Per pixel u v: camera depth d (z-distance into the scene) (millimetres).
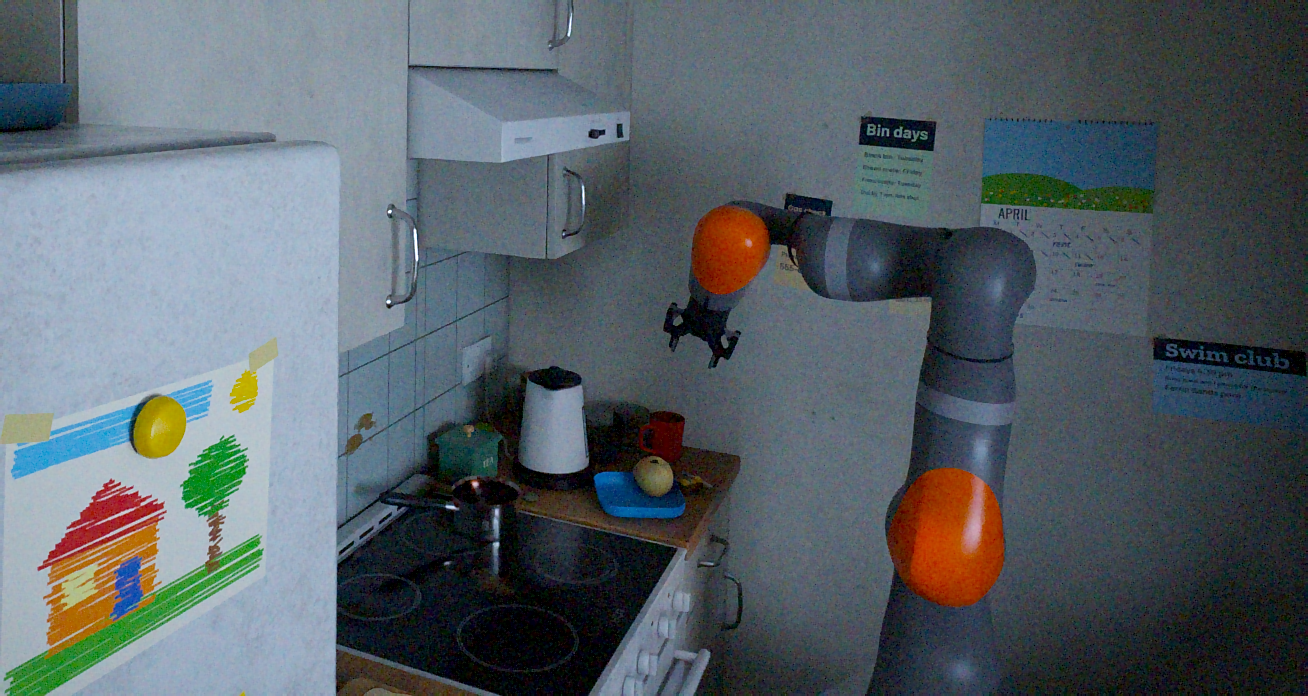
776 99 2257
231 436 632
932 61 2111
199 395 603
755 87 2277
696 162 2345
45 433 501
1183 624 1962
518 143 1416
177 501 590
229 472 631
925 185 2127
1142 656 1993
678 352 2385
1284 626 1905
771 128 2265
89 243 522
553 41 1907
